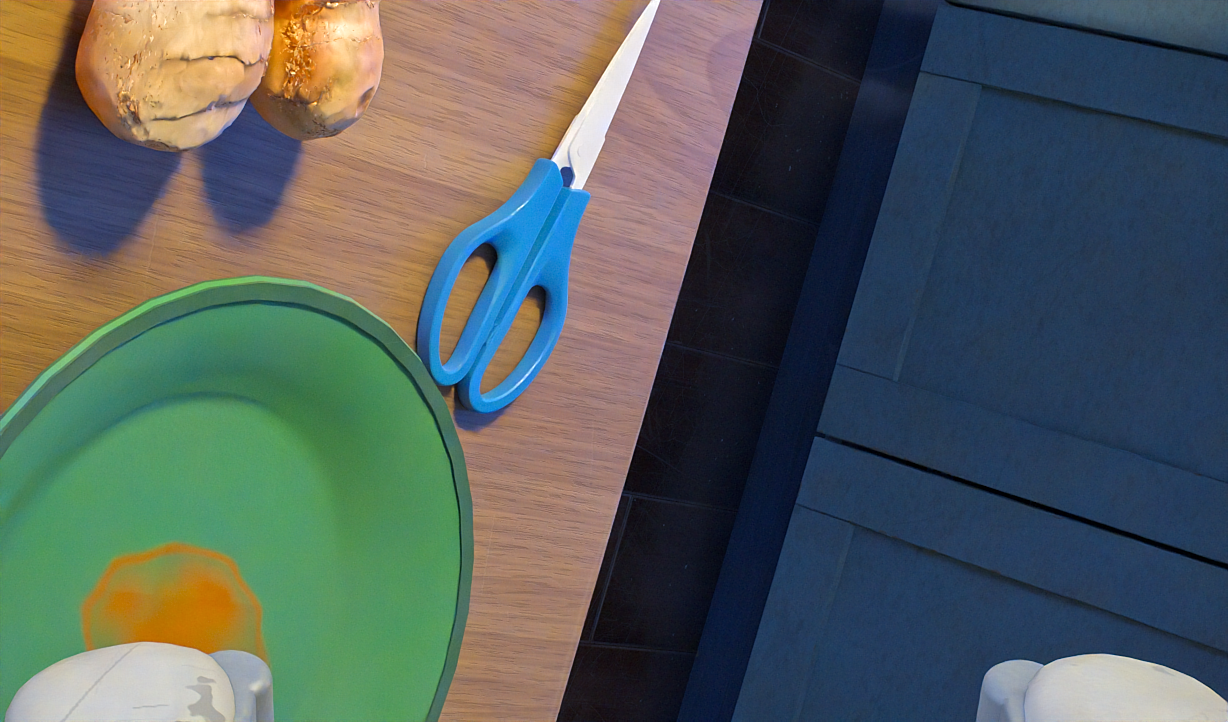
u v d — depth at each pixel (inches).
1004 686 5.23
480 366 29.52
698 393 83.73
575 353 31.15
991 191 79.70
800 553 81.69
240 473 27.12
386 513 28.50
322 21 25.03
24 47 23.91
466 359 29.31
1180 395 74.82
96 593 25.94
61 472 25.23
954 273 80.09
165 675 5.03
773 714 81.43
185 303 25.05
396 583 28.86
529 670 31.96
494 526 30.78
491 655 31.33
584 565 32.29
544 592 31.81
